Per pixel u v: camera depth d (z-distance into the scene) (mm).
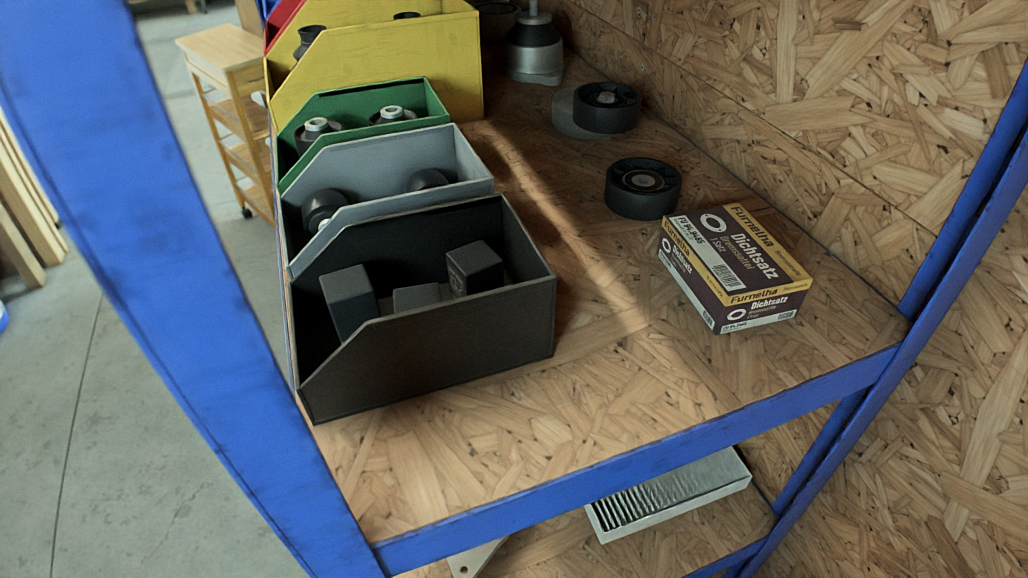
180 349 157
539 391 358
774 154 513
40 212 2180
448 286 427
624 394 357
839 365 377
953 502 410
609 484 341
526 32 718
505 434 334
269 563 1387
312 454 210
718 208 449
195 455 1617
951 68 335
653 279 443
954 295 369
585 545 615
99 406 1732
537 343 363
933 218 378
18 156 2210
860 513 514
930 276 388
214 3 5542
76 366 1856
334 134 465
